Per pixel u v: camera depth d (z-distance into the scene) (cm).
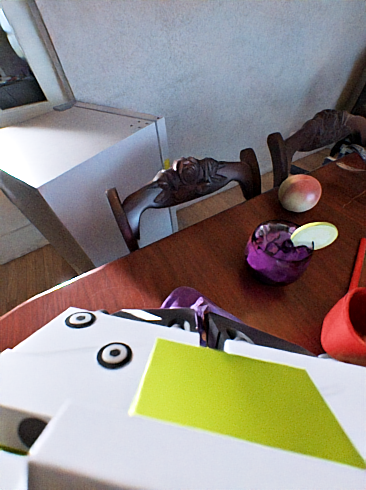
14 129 66.5
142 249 40.9
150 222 81.3
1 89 119.0
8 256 136.2
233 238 40.9
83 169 48.5
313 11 113.4
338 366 5.4
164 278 36.0
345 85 166.1
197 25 91.8
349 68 155.7
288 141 54.6
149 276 36.5
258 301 32.0
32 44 85.7
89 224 56.4
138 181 66.0
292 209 42.5
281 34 113.1
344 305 22.3
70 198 48.7
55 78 96.0
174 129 119.0
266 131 156.6
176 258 38.7
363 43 146.2
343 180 50.8
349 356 22.4
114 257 71.2
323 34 125.8
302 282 33.6
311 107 163.5
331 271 34.5
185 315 9.4
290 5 105.5
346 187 48.9
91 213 55.5
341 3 118.3
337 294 31.8
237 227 42.9
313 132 55.6
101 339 5.1
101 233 61.6
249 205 47.2
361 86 170.0
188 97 110.9
